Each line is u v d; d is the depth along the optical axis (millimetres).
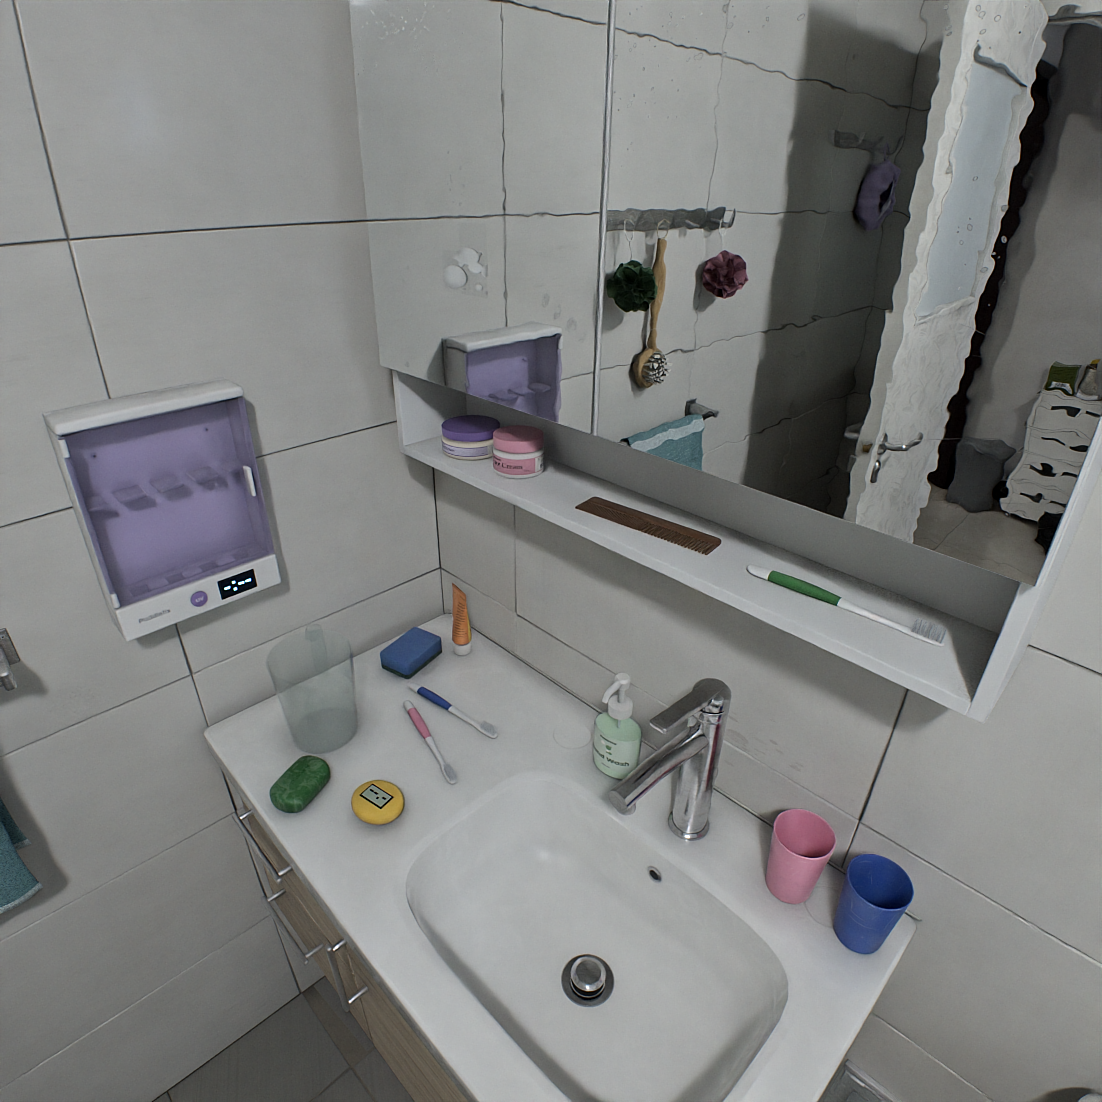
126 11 659
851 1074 903
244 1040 1334
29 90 630
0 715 816
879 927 685
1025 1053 703
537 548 1044
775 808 863
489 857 934
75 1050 1058
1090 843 588
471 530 1160
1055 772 593
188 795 1057
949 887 712
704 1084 711
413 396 968
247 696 1074
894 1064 855
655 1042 761
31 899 922
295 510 1021
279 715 1044
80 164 683
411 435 990
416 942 730
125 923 1050
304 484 1017
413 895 821
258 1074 1279
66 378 748
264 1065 1294
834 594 627
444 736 1012
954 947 731
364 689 1102
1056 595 548
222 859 1149
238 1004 1301
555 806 955
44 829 904
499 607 1177
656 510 802
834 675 735
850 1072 907
